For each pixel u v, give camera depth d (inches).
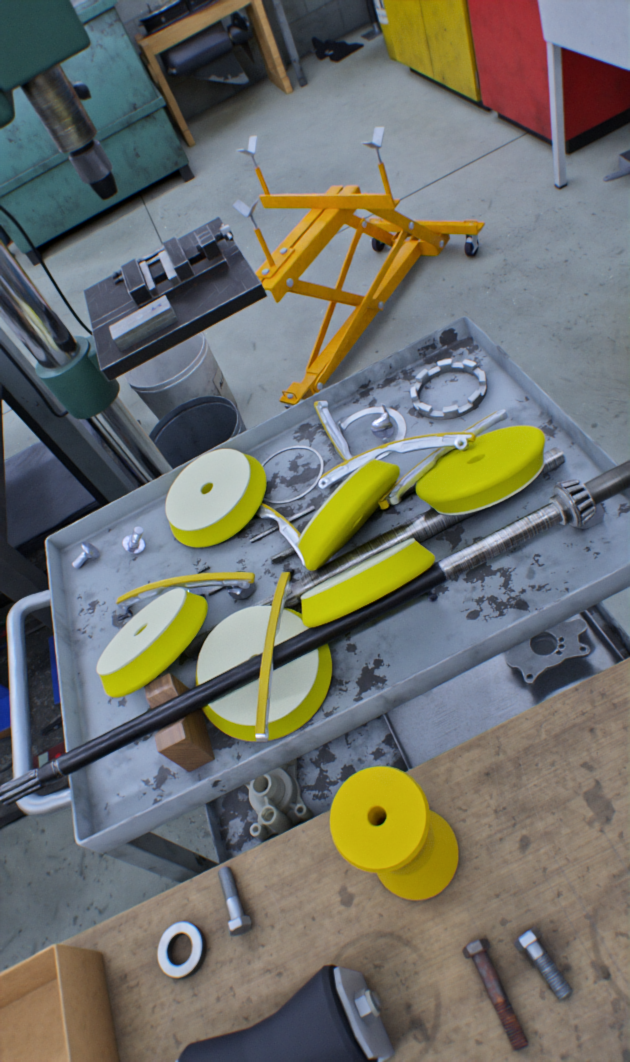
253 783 38.76
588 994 19.45
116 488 65.50
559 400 77.23
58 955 22.53
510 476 26.76
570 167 103.69
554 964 20.14
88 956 23.96
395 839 18.89
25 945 60.71
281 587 29.03
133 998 23.51
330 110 146.76
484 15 104.25
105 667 29.01
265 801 38.12
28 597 36.62
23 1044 23.69
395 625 28.76
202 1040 20.05
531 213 100.02
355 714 26.22
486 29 105.69
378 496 29.12
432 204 110.49
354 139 134.32
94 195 144.54
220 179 144.54
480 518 30.48
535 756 23.83
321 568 30.43
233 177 142.89
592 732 23.65
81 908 61.04
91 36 125.76
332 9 167.60
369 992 19.52
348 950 22.20
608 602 61.42
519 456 27.23
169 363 95.38
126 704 31.00
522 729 24.52
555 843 22.03
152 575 35.22
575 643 38.88
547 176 104.31
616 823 21.77
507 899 21.55
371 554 30.08
